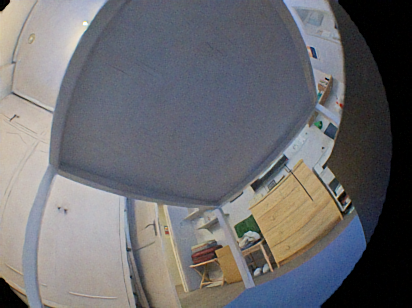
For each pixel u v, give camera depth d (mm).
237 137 494
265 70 339
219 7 206
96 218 1103
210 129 441
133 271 941
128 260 1035
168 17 216
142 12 196
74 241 768
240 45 281
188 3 196
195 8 206
